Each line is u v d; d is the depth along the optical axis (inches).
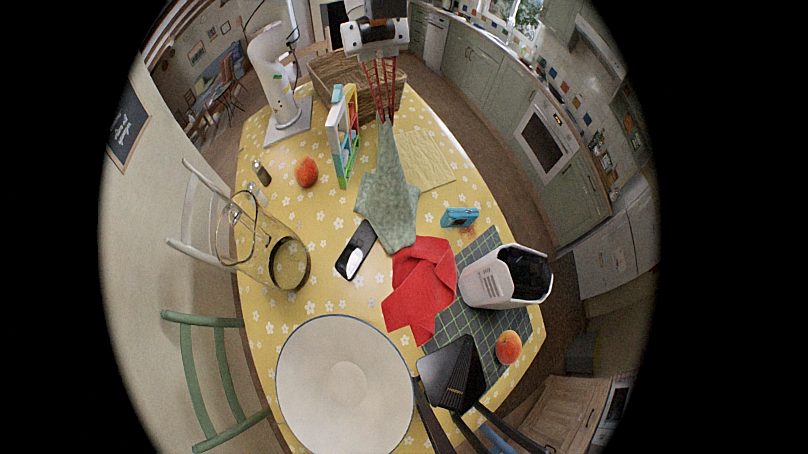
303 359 10.42
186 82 54.09
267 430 23.97
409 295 13.52
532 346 11.95
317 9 46.27
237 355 29.09
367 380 11.54
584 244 27.97
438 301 13.57
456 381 10.65
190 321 9.57
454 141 20.17
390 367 10.24
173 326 11.61
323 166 18.27
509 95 44.71
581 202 27.86
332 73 23.42
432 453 9.22
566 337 20.69
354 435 8.80
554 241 46.48
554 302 24.17
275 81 14.32
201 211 29.91
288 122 19.90
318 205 16.70
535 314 13.11
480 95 59.23
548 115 30.85
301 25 50.40
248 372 30.14
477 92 59.85
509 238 16.01
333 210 16.54
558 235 42.42
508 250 8.50
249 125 22.00
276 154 19.13
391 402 9.66
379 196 12.94
